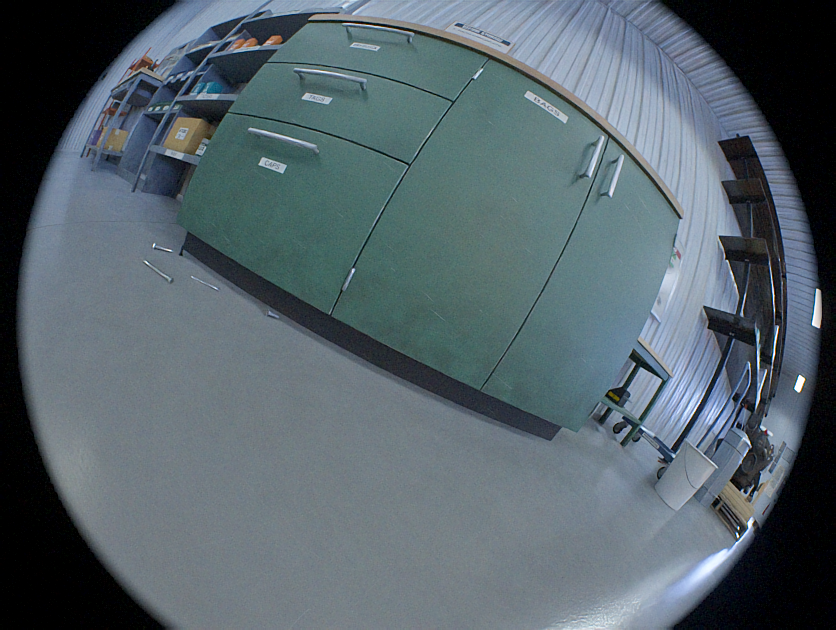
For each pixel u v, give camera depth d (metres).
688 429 1.006
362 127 0.421
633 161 0.413
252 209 0.458
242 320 0.445
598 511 0.366
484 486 0.359
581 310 0.509
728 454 0.475
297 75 0.370
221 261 0.541
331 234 0.476
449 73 0.383
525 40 0.751
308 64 0.364
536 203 0.458
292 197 0.455
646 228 0.457
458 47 0.356
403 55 0.366
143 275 0.308
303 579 0.114
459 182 0.452
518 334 0.523
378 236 0.478
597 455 0.711
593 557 0.219
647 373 1.256
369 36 0.342
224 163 0.424
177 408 0.188
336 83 0.386
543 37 0.724
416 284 0.499
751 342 0.602
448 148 0.434
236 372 0.314
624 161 0.416
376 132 0.425
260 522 0.147
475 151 0.435
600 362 0.540
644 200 0.438
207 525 0.107
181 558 0.057
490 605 0.134
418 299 0.506
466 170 0.445
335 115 0.411
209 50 0.466
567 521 0.317
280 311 0.573
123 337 0.181
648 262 0.478
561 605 0.124
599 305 0.506
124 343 0.177
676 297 1.128
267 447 0.238
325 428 0.327
